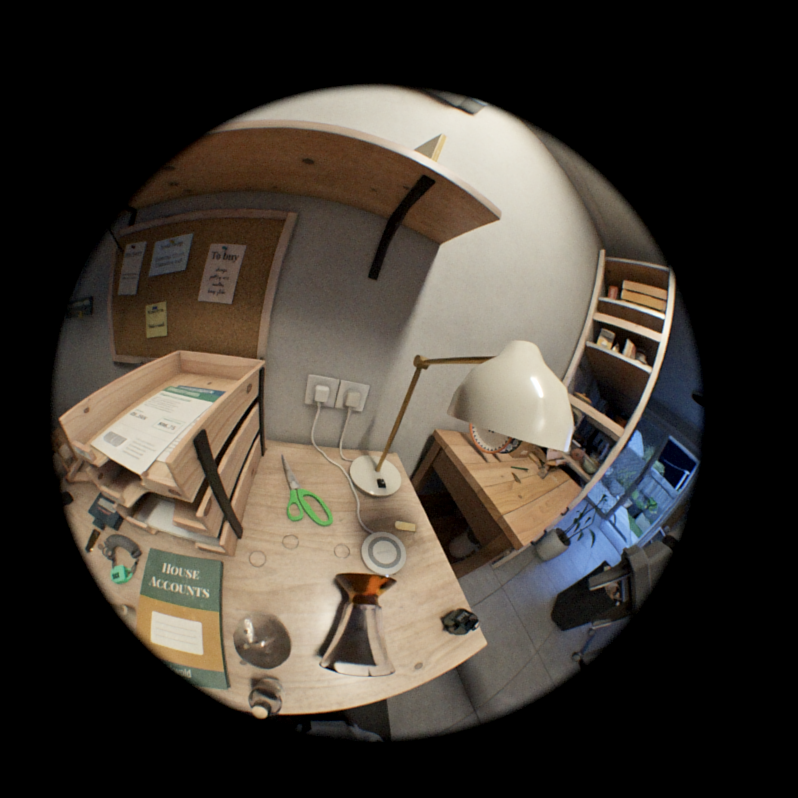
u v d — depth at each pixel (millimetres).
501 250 357
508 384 122
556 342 600
